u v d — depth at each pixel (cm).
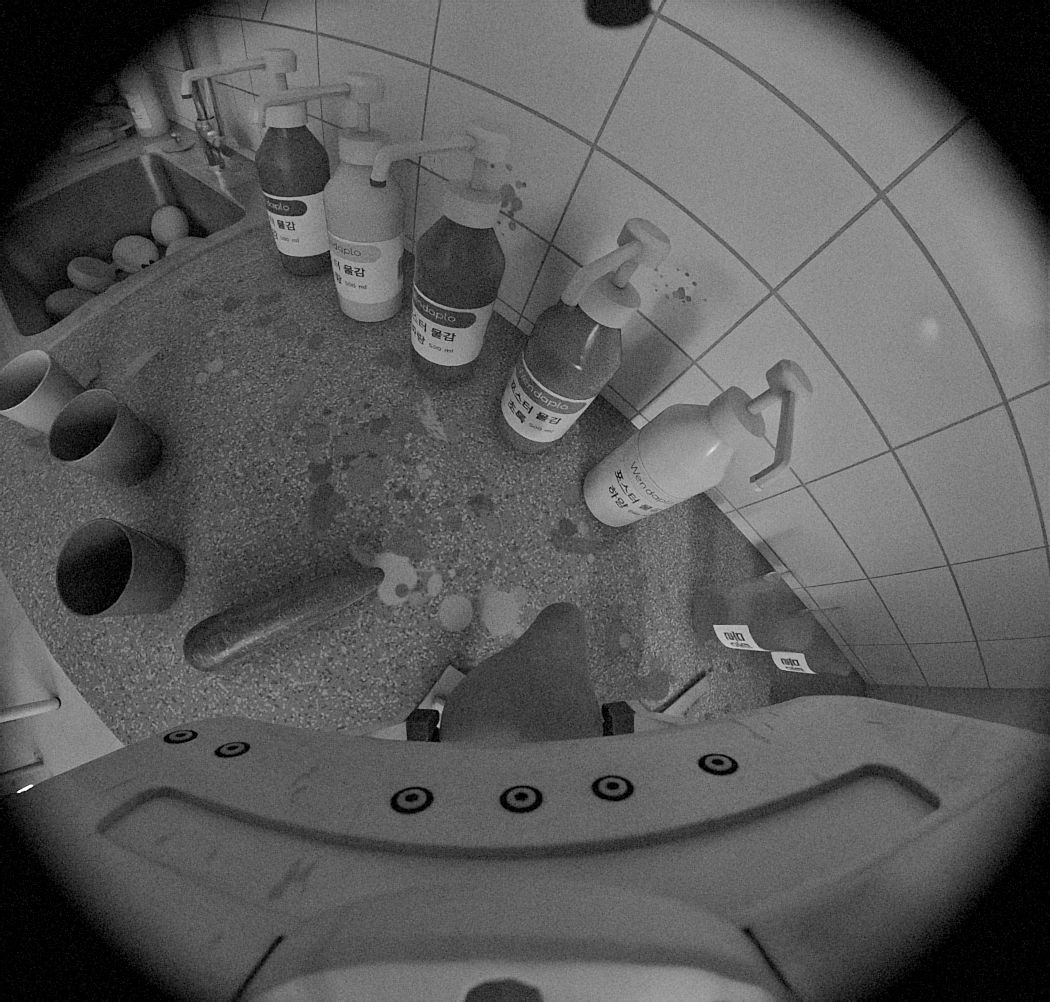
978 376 12.9
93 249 29.6
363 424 27.5
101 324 19.7
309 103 22.9
